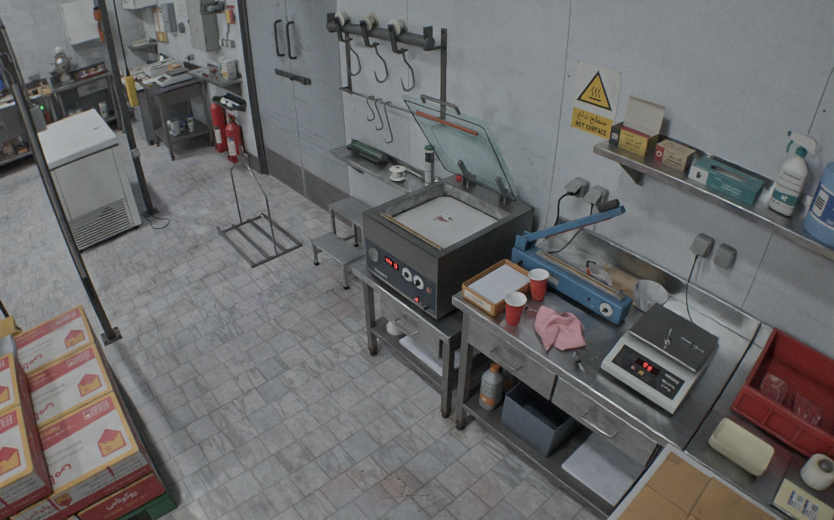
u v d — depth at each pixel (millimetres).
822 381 1491
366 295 2661
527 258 2055
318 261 3700
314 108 3749
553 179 2263
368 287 2627
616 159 1684
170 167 5221
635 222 2009
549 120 2142
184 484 2203
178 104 5828
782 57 1283
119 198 3889
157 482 1937
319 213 4269
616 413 1543
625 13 1645
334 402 2648
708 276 1821
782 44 1267
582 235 2221
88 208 3726
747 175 1469
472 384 2737
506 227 2250
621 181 1985
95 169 3633
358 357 2917
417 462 2342
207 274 3593
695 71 1539
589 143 2032
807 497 1164
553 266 1988
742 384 1554
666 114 1703
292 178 4533
